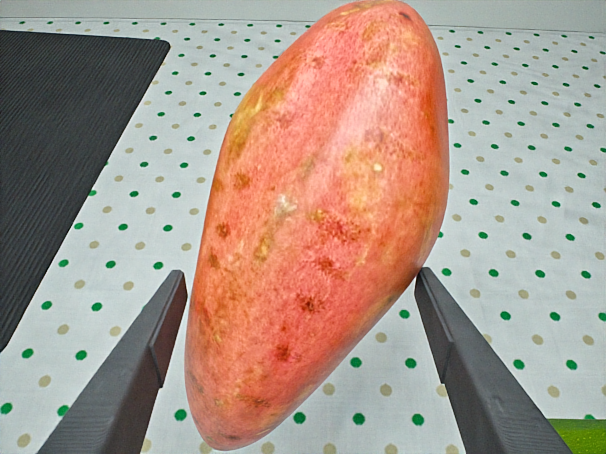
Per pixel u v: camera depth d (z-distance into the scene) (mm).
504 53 629
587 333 367
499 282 396
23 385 332
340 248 152
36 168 466
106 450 110
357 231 151
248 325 163
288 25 663
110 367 133
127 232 422
